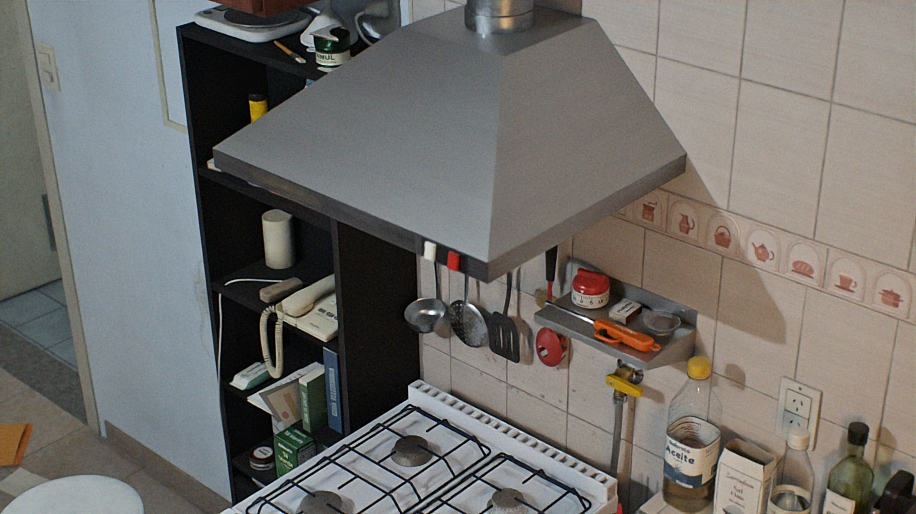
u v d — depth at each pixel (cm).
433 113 200.9
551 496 243.2
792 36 192.8
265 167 209.8
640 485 249.3
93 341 384.4
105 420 397.9
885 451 208.4
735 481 219.8
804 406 215.1
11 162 459.4
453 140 196.3
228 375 300.5
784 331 213.2
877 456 209.8
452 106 200.0
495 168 190.2
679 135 213.3
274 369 279.1
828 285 204.1
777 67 196.4
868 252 197.3
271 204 261.2
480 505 241.0
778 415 219.6
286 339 311.2
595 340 222.6
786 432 219.8
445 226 188.2
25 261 476.5
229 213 285.2
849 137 192.5
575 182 197.4
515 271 251.3
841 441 213.5
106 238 356.5
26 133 459.6
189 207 322.3
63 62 338.1
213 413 351.5
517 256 186.8
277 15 256.6
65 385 428.1
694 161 213.1
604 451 252.7
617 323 227.4
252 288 285.1
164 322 351.6
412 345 278.0
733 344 221.4
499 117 195.1
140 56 312.7
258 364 300.5
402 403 269.0
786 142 200.1
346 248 252.9
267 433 316.5
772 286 211.6
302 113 212.8
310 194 203.7
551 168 196.1
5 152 456.5
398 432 261.3
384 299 266.3
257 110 267.8
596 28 215.3
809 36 191.0
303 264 294.3
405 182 195.8
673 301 227.0
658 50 210.0
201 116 271.0
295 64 241.3
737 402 225.5
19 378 432.0
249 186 265.9
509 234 186.1
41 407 417.2
